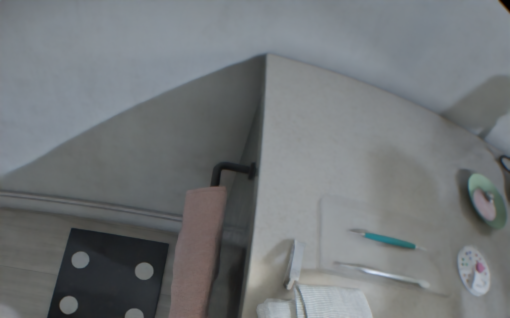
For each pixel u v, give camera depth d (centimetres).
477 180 47.8
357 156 49.2
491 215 46.6
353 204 47.5
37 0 49.6
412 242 46.3
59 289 121.6
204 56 58.4
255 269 45.7
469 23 28.9
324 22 44.1
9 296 123.9
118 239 124.8
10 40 59.3
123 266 122.8
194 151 86.4
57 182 111.7
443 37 35.5
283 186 48.0
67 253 124.1
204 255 57.0
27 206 127.7
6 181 115.2
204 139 81.4
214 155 86.3
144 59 61.7
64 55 62.9
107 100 74.5
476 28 28.7
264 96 51.7
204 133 79.4
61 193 117.9
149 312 119.6
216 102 69.3
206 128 77.7
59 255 126.5
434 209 47.4
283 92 51.7
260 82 61.3
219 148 83.3
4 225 129.3
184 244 60.9
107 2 49.5
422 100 50.9
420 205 47.5
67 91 73.1
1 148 97.4
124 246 124.2
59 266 125.7
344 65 51.2
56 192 117.8
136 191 109.3
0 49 61.7
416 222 46.9
